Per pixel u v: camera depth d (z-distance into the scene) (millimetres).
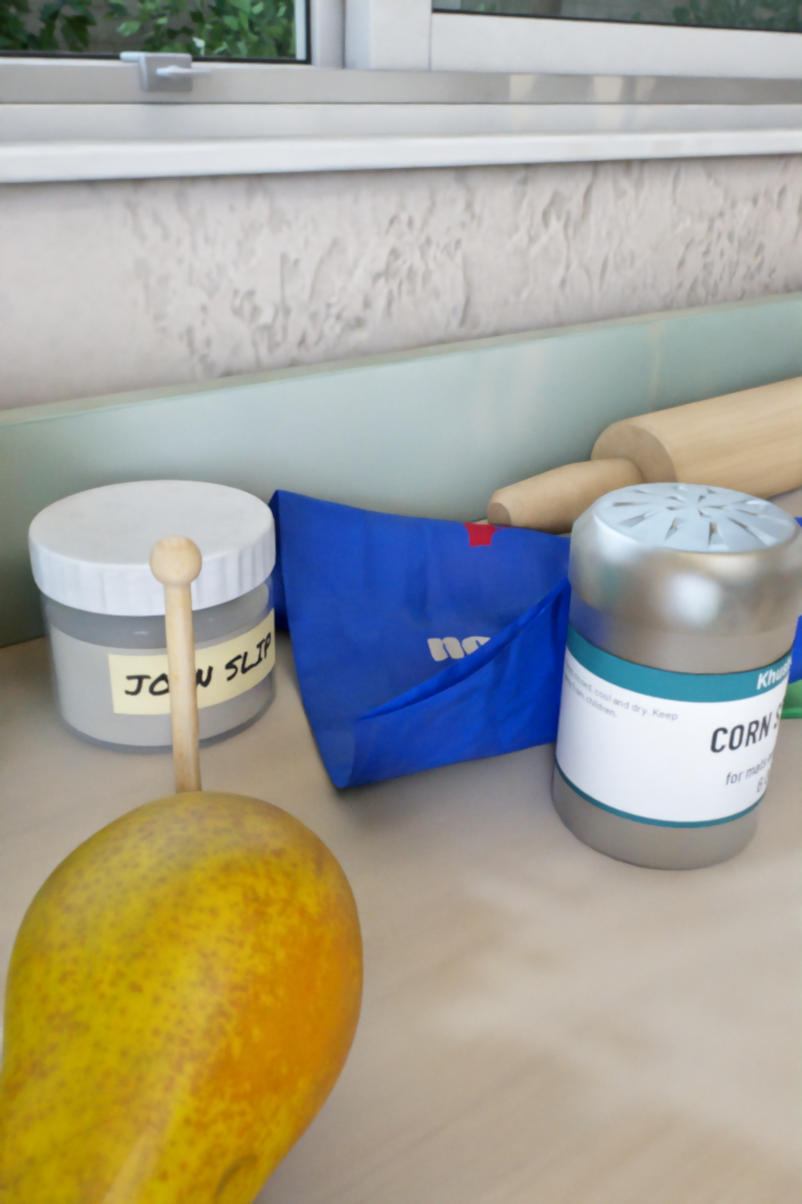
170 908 203
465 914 309
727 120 681
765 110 698
